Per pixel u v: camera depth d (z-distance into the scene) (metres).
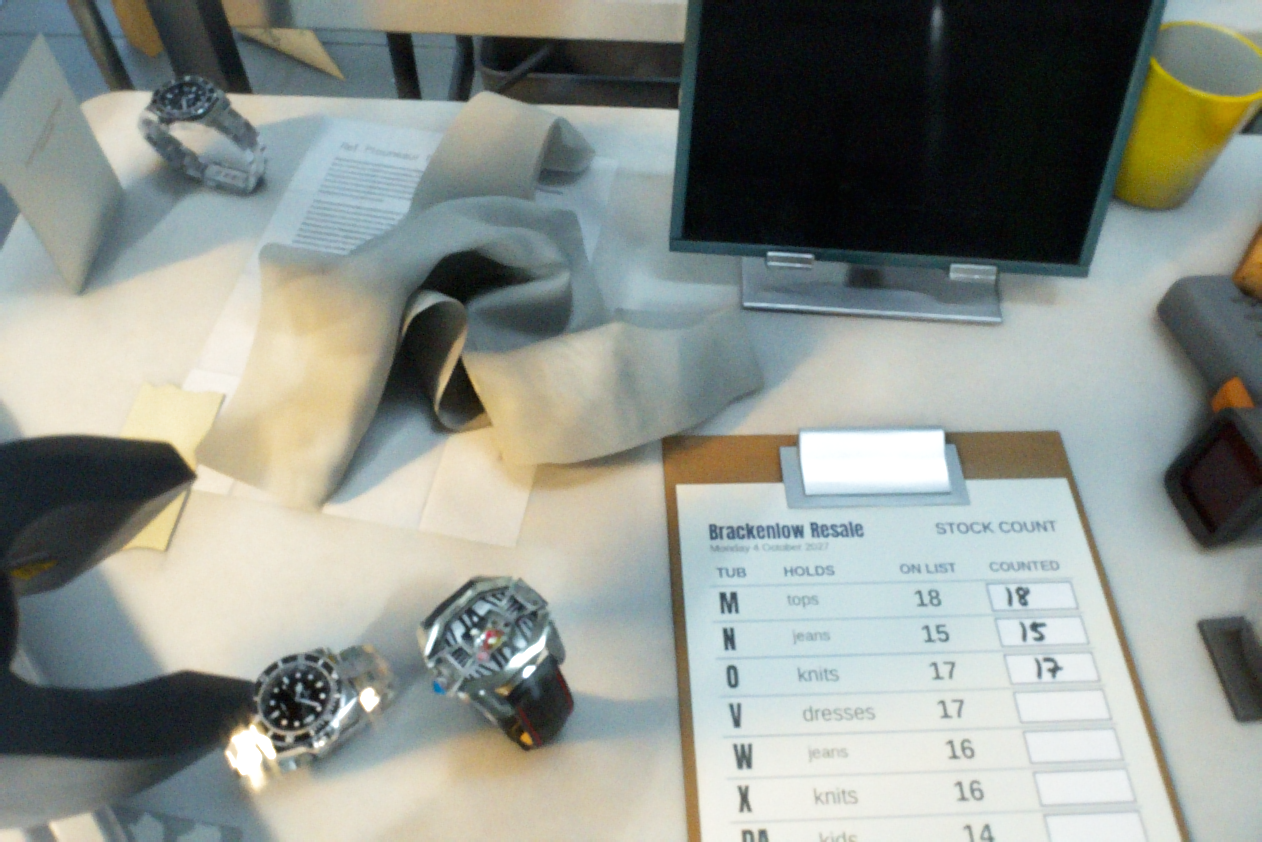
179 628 0.475
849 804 0.436
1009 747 0.453
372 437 0.538
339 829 0.427
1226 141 0.610
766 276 0.606
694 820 0.432
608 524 0.514
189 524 0.506
